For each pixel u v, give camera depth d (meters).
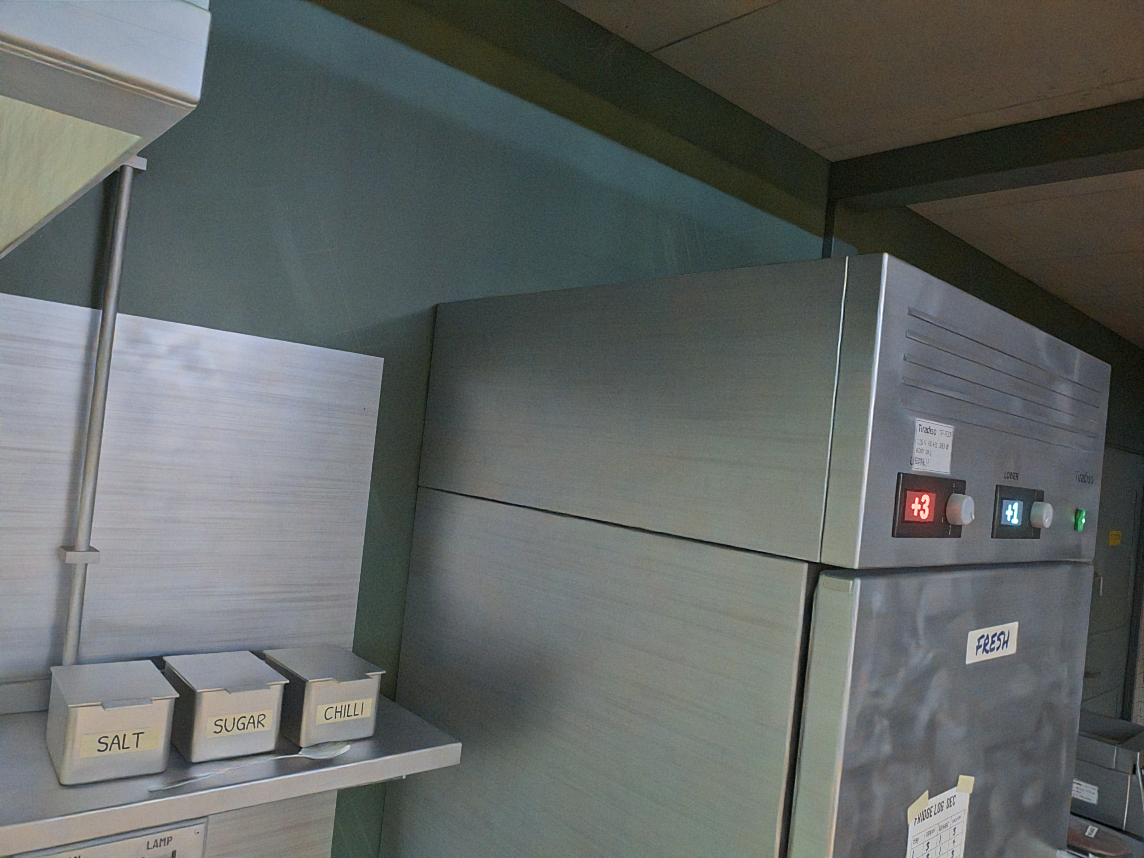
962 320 0.851
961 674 0.892
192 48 0.233
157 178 1.019
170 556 1.051
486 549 1.139
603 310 1.008
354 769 0.910
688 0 1.382
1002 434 0.937
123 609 1.017
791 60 1.547
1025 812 1.054
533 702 1.036
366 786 1.259
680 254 1.675
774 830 0.766
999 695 0.969
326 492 1.190
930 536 0.818
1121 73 1.455
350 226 1.195
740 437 0.838
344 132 1.180
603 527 0.973
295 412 1.153
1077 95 1.554
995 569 0.949
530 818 1.020
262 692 0.898
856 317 0.754
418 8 1.249
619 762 0.919
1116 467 3.895
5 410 0.924
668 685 0.877
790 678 0.769
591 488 0.994
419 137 1.262
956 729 0.891
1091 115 1.594
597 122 1.505
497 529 1.125
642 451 0.938
